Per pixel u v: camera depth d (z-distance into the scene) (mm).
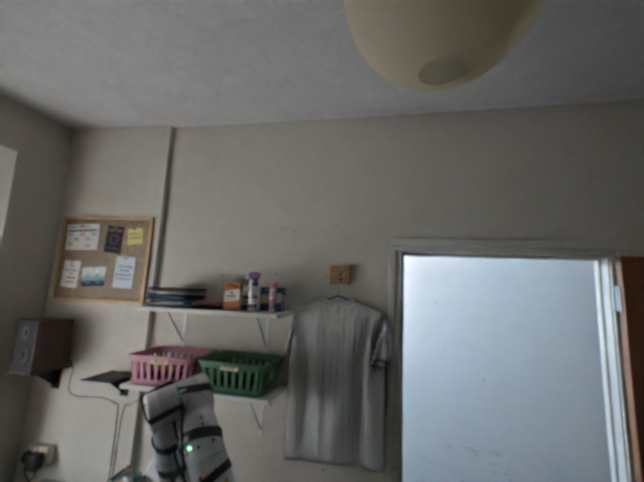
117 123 1966
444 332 2594
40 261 1903
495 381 2478
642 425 1263
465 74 597
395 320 1566
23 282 1822
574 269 2485
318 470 1548
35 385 1870
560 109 1572
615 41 1183
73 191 2016
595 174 1503
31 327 1697
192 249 1840
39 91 1671
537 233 1513
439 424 2509
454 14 499
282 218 1764
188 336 1770
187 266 1831
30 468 1708
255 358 1659
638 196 1458
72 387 1824
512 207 1549
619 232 1452
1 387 1738
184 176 1918
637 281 1329
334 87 1506
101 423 1760
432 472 2473
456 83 629
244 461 1619
